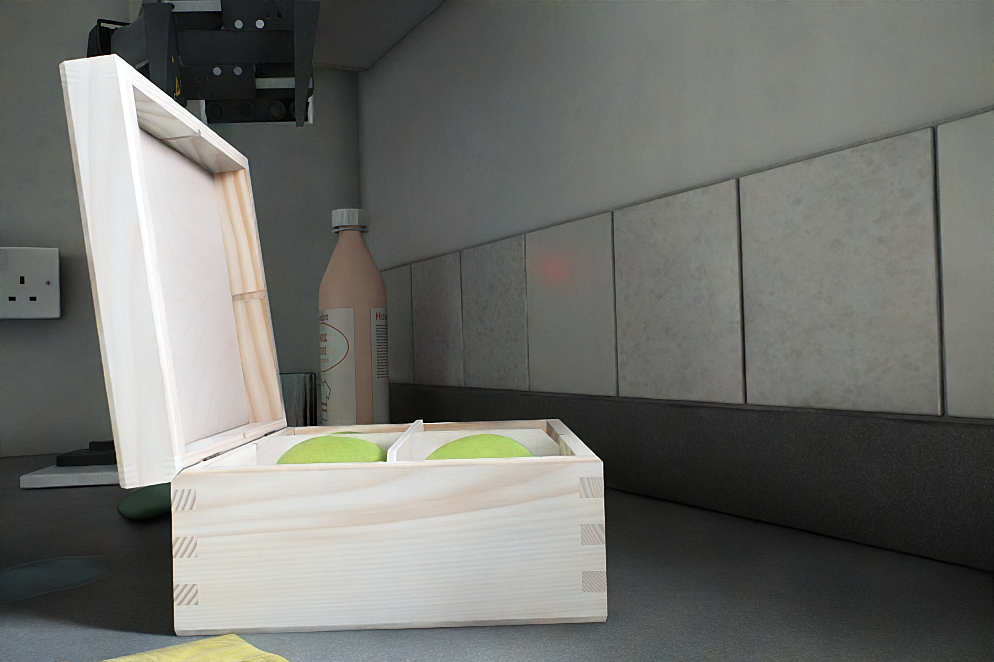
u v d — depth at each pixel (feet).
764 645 1.157
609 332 2.481
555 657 1.134
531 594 1.271
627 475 2.379
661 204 2.265
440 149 3.569
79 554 1.819
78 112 1.270
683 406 2.176
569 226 2.657
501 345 3.060
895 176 1.648
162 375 1.267
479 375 3.217
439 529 1.270
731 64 2.076
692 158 2.205
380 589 1.268
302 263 4.323
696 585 1.453
